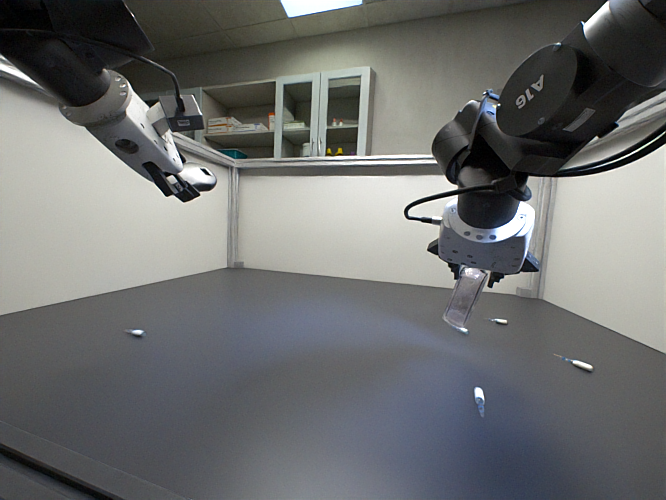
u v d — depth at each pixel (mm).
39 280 602
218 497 204
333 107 2001
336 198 1167
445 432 284
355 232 1155
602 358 483
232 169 1265
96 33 204
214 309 654
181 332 508
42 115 587
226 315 616
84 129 669
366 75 1606
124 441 251
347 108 1973
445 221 287
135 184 813
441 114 1812
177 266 998
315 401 325
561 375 415
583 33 143
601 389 380
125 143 271
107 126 250
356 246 1159
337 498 208
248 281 1002
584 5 1554
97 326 514
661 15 118
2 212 536
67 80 215
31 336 456
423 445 265
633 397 363
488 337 560
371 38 1902
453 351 484
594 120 157
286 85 1840
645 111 556
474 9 1705
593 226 730
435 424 295
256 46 2152
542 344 536
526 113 168
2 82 523
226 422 282
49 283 621
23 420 268
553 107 151
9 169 542
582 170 196
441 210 1054
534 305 852
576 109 150
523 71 171
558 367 441
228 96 2038
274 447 254
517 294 987
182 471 224
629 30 121
